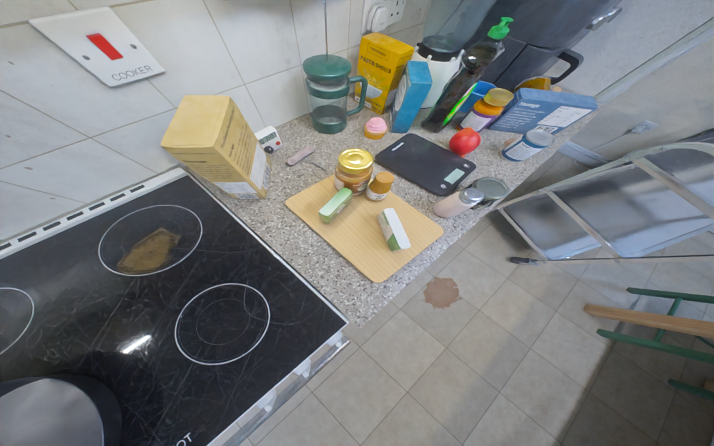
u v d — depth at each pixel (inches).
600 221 35.86
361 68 20.42
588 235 47.60
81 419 10.98
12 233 14.85
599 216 36.33
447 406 37.75
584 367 41.49
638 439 36.78
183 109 11.34
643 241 34.40
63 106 11.23
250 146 14.71
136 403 11.51
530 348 42.62
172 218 16.74
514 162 21.16
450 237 17.03
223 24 12.53
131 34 10.42
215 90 15.35
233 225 16.69
